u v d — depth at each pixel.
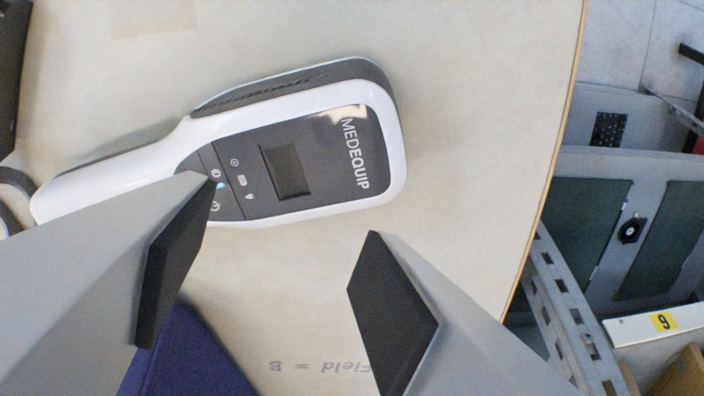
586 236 0.654
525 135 0.235
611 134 0.919
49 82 0.208
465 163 0.246
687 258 0.705
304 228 0.273
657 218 0.636
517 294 0.731
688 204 0.618
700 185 0.594
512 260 0.293
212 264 0.292
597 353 0.271
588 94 0.864
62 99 0.215
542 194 0.261
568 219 0.632
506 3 0.191
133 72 0.209
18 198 0.257
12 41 0.174
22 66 0.199
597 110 0.886
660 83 0.949
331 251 0.285
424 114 0.228
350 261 0.290
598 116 0.892
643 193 0.607
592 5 0.845
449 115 0.229
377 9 0.195
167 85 0.215
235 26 0.199
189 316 0.299
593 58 0.926
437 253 0.287
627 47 0.899
